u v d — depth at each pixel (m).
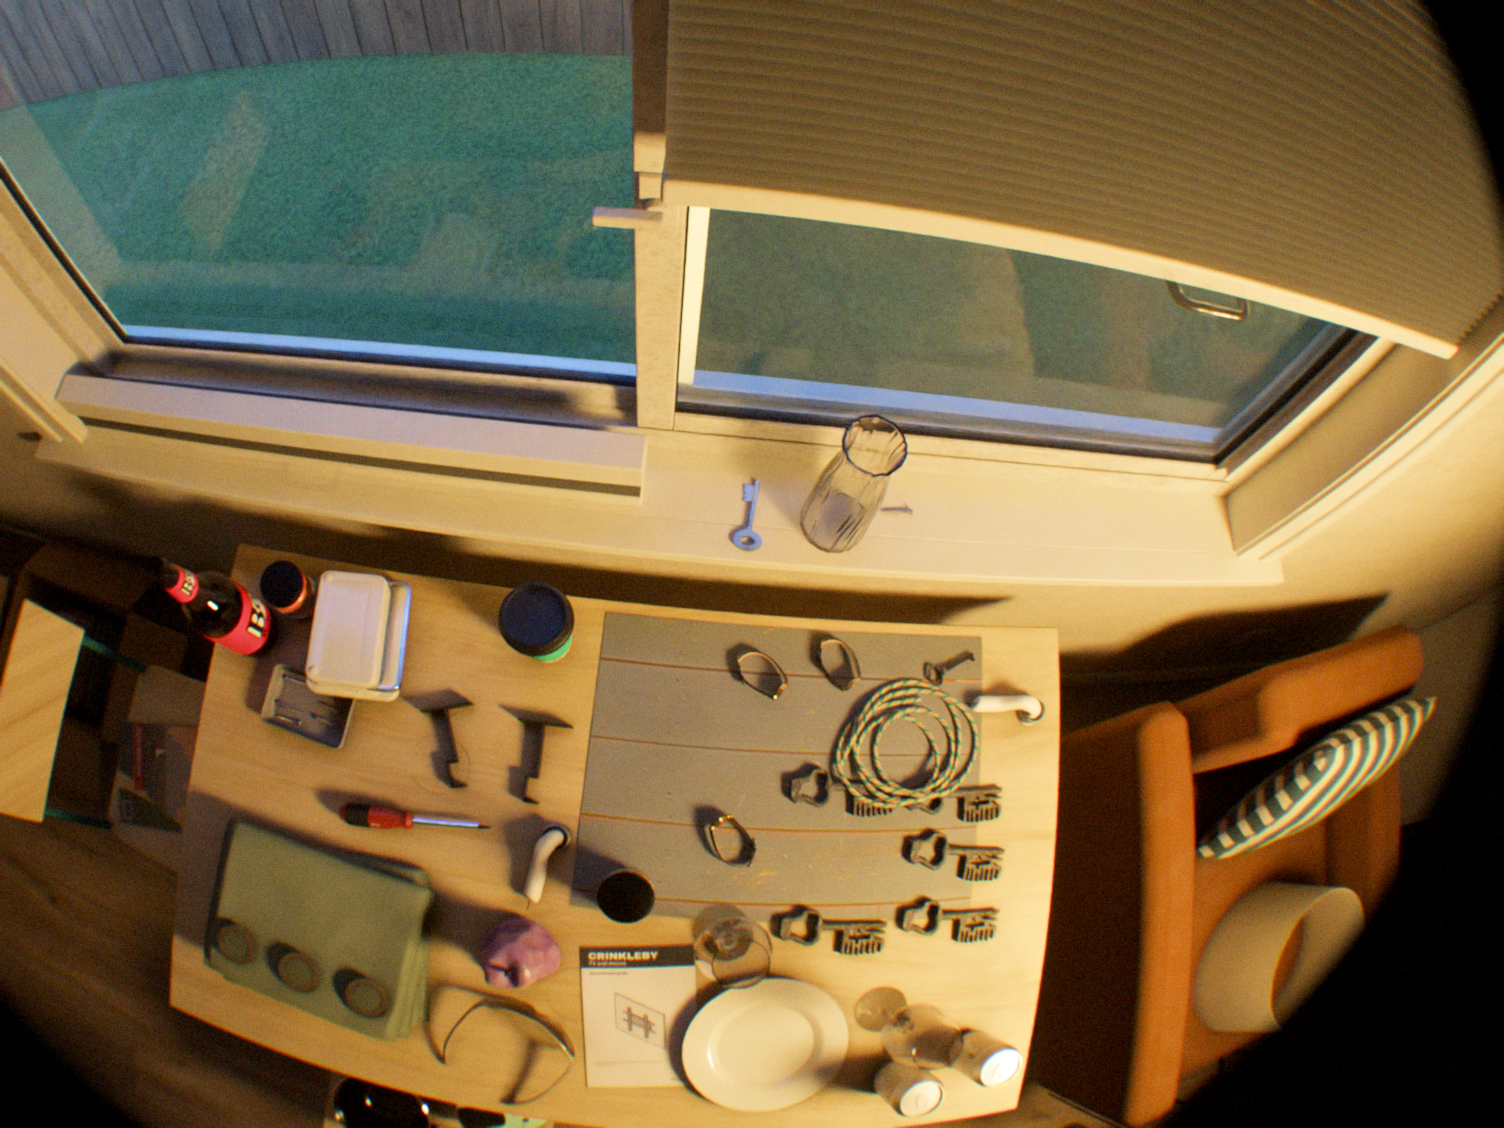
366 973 0.748
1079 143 0.421
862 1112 0.687
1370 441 0.629
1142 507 0.944
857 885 0.857
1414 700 0.812
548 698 0.981
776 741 0.954
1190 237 0.474
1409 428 0.559
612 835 0.894
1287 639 1.378
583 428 0.960
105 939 1.289
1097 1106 0.797
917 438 0.911
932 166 0.463
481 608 1.037
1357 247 0.428
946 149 0.454
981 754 0.935
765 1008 0.774
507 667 0.999
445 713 0.949
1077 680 1.622
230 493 0.947
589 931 0.832
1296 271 0.468
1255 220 0.433
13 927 1.236
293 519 1.139
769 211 0.514
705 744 0.953
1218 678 1.656
